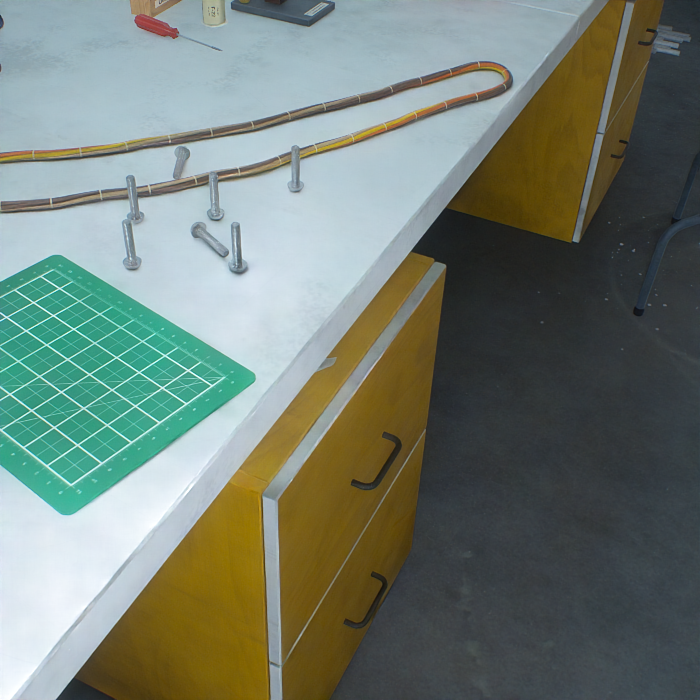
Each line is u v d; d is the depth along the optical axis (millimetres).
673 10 3832
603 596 1634
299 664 1231
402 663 1520
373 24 1226
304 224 854
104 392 671
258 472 974
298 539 1057
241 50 1147
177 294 767
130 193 824
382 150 966
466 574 1659
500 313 2240
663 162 2842
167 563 1124
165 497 602
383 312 1188
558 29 1236
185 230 839
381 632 1563
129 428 644
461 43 1189
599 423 1964
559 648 1552
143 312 742
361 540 1327
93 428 643
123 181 900
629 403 2015
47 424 644
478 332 2182
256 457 990
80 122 989
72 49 1131
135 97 1039
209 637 1189
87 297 755
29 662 510
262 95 1054
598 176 2420
